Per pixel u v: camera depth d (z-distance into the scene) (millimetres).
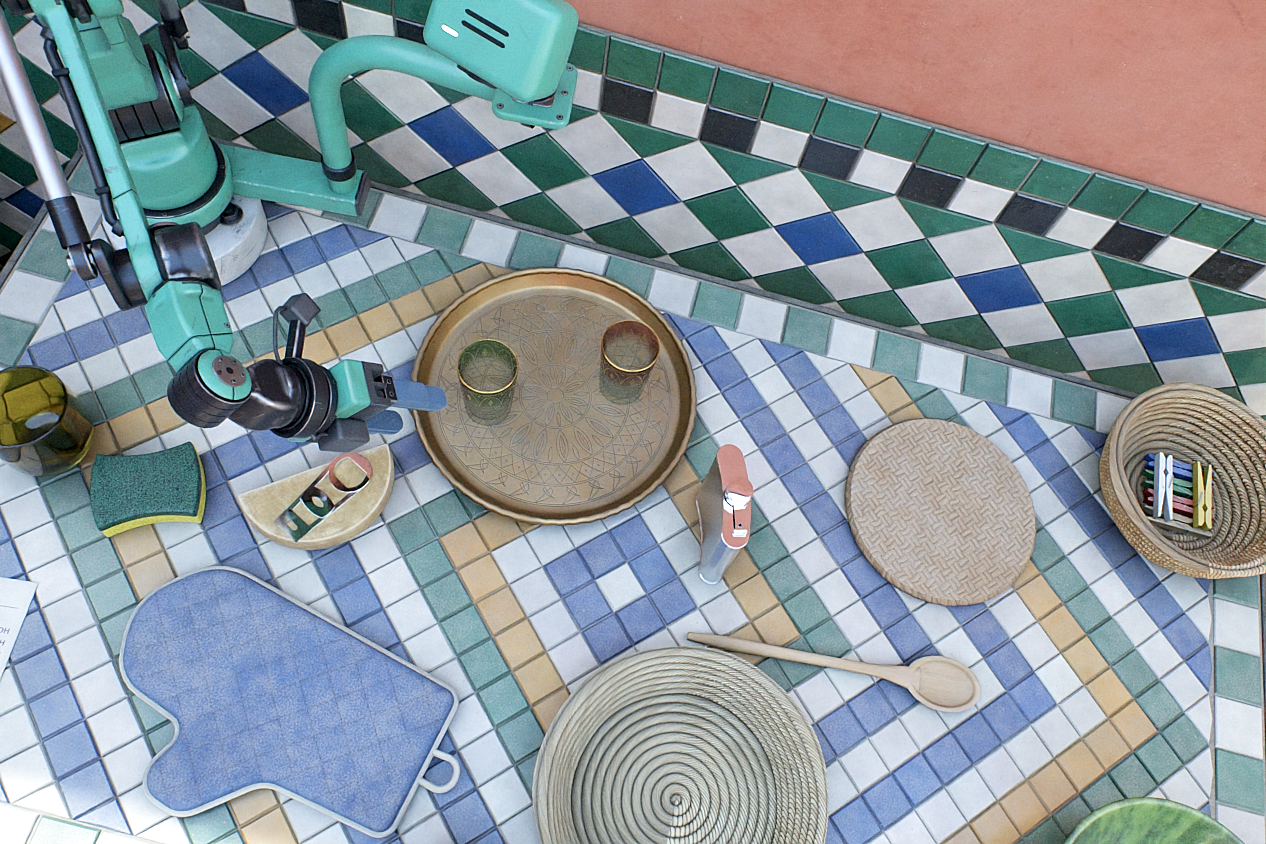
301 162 1017
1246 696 1017
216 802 839
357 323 1052
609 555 986
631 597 973
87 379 990
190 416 679
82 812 836
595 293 1100
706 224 1132
